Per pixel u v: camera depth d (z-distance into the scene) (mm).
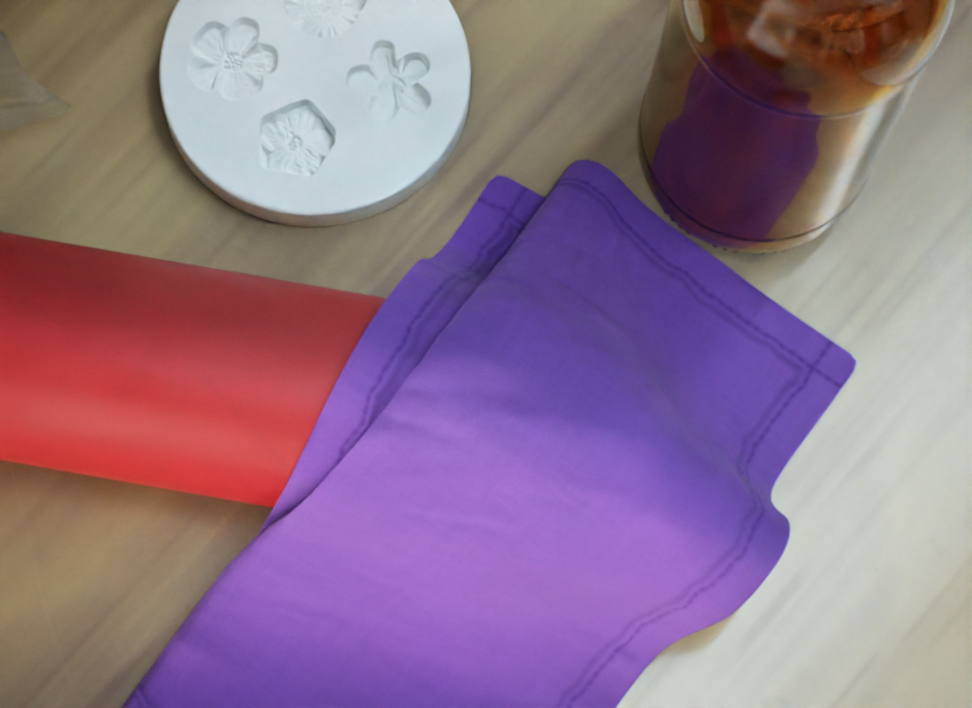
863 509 655
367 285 667
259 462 608
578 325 620
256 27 675
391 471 598
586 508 603
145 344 604
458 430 598
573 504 603
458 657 633
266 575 620
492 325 605
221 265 667
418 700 636
